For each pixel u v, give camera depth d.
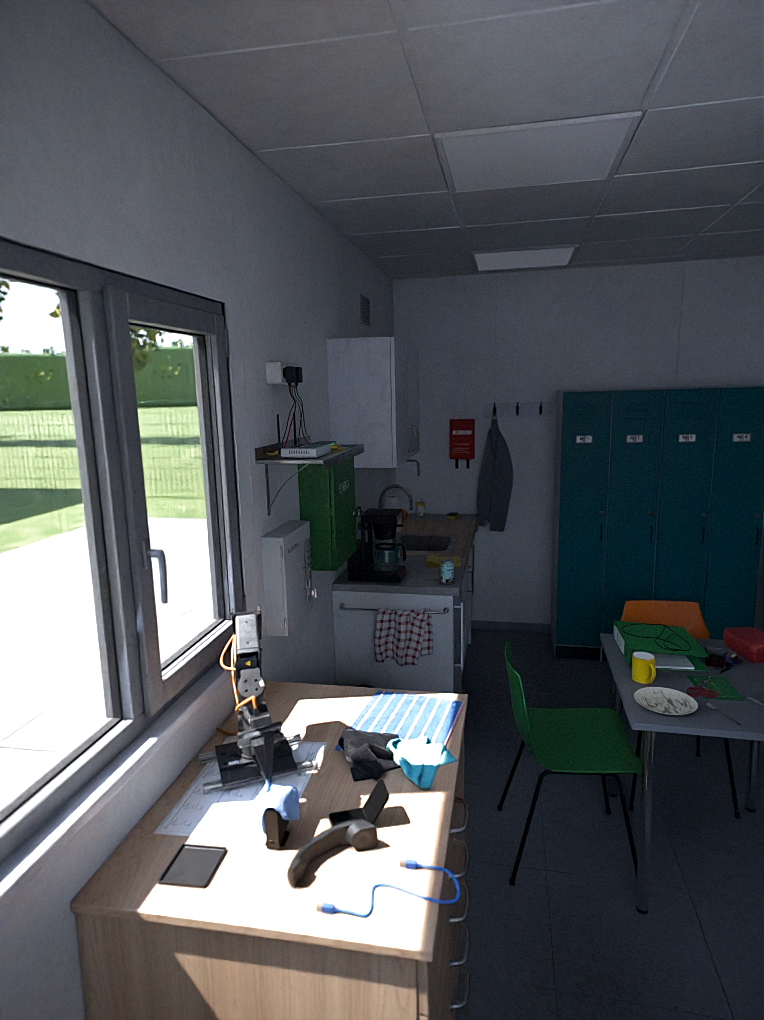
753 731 2.085
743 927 2.264
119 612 1.495
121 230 1.443
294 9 1.362
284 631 2.303
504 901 2.378
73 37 1.294
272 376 2.283
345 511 2.805
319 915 1.254
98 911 1.298
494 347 4.590
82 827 1.345
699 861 2.564
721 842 2.667
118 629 1.504
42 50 1.211
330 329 3.082
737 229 3.435
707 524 4.066
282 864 1.387
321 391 2.950
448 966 1.635
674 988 2.045
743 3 1.399
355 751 1.724
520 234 3.372
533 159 2.236
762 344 4.273
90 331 1.378
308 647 2.814
